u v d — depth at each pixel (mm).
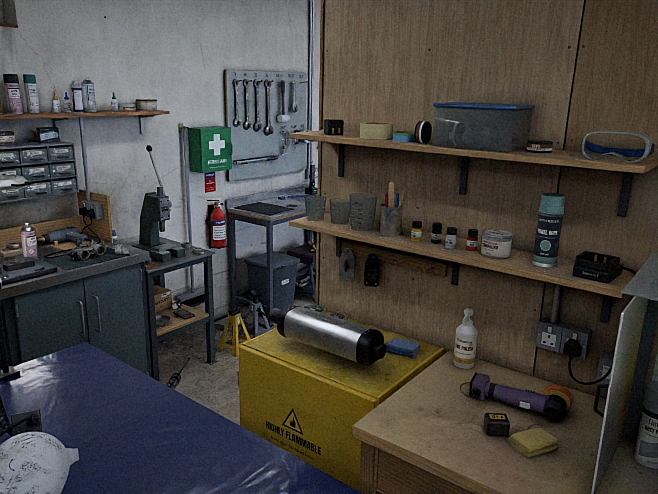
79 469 1462
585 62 1630
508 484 1389
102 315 2986
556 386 1682
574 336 1761
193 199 4149
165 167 3907
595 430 1615
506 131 1802
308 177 5079
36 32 3102
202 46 3968
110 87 3488
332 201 2272
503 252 1738
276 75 4539
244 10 4206
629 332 1328
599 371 1742
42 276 2715
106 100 3483
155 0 3622
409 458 1507
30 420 946
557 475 1426
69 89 3294
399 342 2051
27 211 3233
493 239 1732
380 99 2048
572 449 1529
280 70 4613
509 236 1729
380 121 2066
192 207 4155
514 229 1851
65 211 3407
